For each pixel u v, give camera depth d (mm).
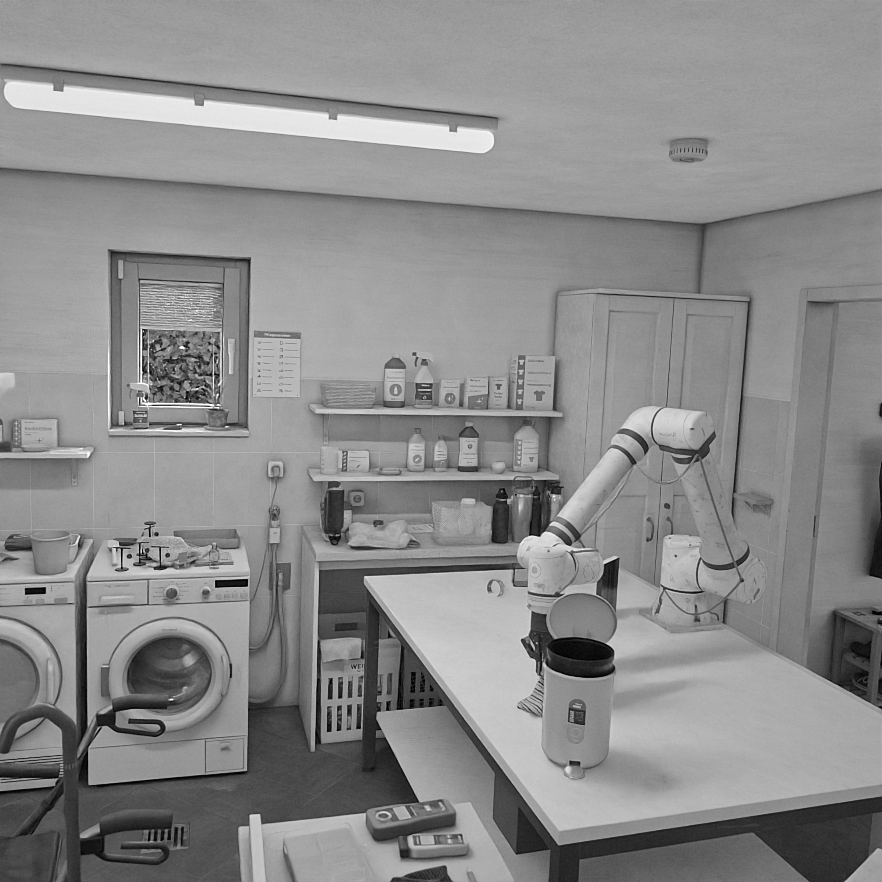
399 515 4196
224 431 3914
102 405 3781
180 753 3426
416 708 3645
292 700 4170
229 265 3991
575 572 2324
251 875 1630
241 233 3845
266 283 3899
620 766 2037
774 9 1556
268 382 3951
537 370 4133
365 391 3874
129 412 3939
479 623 3002
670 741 2175
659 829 1834
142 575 3298
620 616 3139
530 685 2488
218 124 2254
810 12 1564
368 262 4007
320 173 3401
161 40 1864
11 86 2094
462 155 2947
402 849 1697
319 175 3447
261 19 1712
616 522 4003
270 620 4050
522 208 4125
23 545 3566
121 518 3860
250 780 3469
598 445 3930
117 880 2819
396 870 1663
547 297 4257
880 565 4474
